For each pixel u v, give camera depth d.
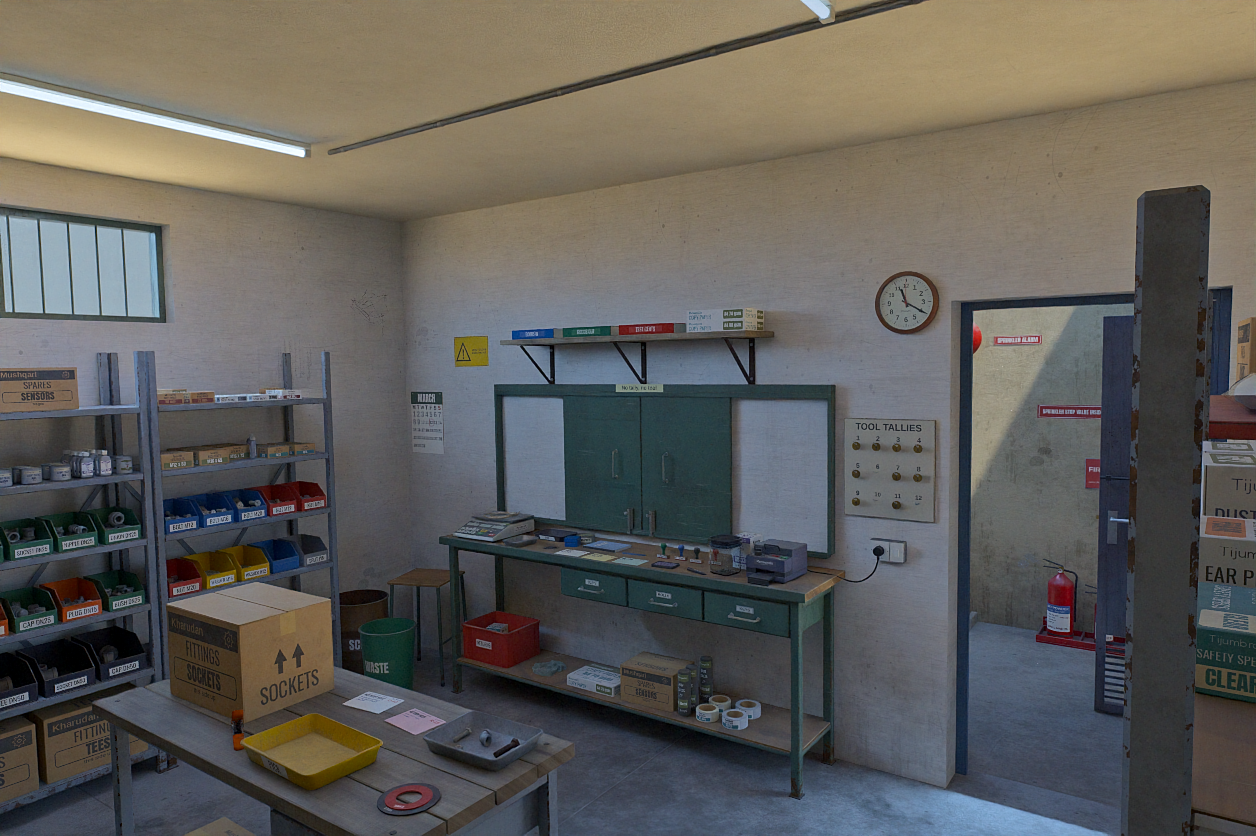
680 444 4.219
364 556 5.235
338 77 2.695
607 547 4.291
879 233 3.609
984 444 5.775
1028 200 3.264
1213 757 0.569
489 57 2.541
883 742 3.746
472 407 5.121
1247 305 2.889
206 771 2.134
